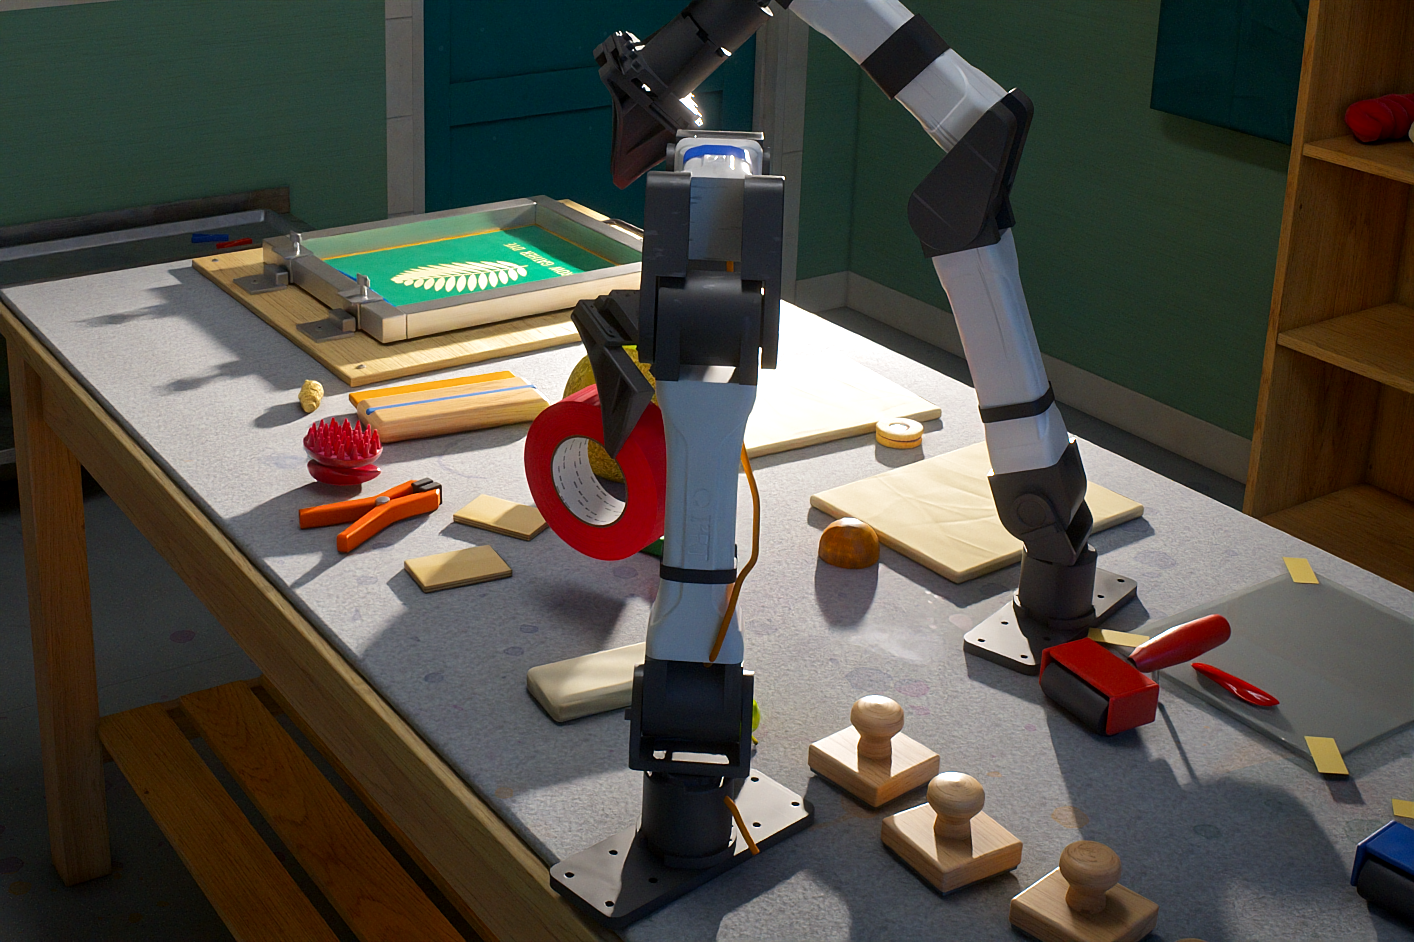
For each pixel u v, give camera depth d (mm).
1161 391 4111
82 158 3853
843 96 4844
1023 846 1290
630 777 1375
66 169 3842
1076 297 4298
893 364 2185
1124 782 1363
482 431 1995
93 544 3666
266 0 3968
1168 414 4095
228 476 1883
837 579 1674
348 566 1697
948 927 1206
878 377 2113
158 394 2091
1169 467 4021
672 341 1198
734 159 1325
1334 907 1217
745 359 1193
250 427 2003
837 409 2023
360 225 2549
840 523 1709
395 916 2194
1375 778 1361
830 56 4787
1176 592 1645
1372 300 3515
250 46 3977
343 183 4175
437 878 2269
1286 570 1683
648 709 1247
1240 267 3874
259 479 1876
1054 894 1200
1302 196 3320
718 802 1247
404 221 2568
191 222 3949
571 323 2283
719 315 1192
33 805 2821
